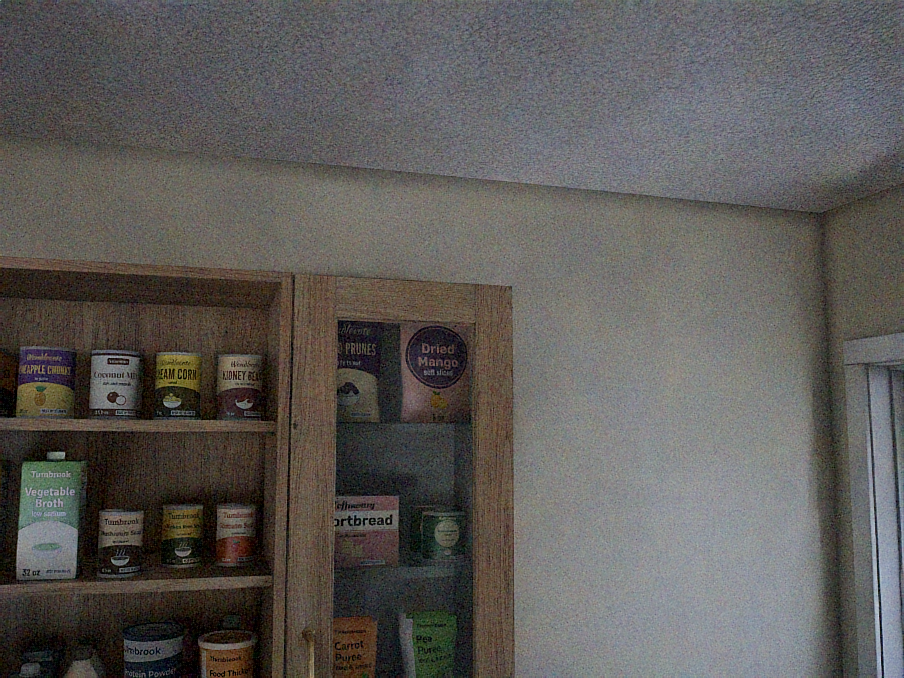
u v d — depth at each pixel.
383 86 1.325
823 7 1.067
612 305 1.863
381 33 1.148
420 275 1.740
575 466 1.791
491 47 1.190
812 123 1.471
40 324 1.497
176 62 1.237
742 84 1.309
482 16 1.100
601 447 1.814
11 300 1.488
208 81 1.305
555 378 1.802
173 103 1.392
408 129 1.514
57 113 1.433
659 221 1.925
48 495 1.231
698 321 1.924
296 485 1.297
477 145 1.597
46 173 1.549
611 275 1.872
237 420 1.323
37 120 1.465
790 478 1.948
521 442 1.762
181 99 1.376
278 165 1.680
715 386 1.917
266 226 1.658
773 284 1.998
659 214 1.927
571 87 1.326
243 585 1.268
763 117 1.445
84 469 1.266
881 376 1.900
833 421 1.996
